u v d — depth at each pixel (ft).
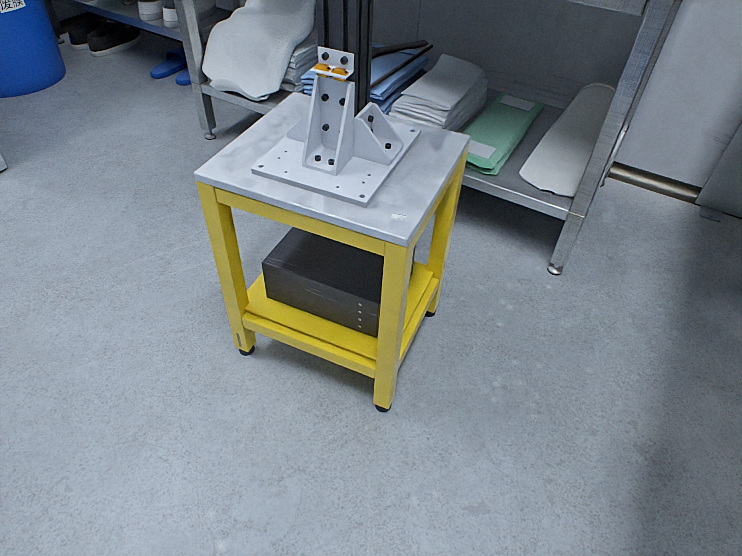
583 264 4.605
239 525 2.947
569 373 3.772
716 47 4.544
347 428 3.397
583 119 4.816
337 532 2.940
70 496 3.024
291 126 3.061
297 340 3.345
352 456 3.262
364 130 2.663
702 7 4.428
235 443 3.294
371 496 3.090
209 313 4.042
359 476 3.173
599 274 4.522
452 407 3.537
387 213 2.512
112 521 2.936
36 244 4.519
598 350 3.931
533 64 5.426
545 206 4.145
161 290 4.193
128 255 4.465
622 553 2.919
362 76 2.574
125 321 3.955
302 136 2.853
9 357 3.685
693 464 3.311
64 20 7.839
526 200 4.202
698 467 3.298
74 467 3.146
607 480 3.215
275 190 2.609
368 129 2.655
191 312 4.042
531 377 3.735
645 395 3.664
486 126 4.752
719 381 3.772
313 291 3.258
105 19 7.984
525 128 4.797
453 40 5.710
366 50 2.520
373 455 3.272
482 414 3.507
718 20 4.425
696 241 4.892
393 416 3.471
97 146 5.649
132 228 4.716
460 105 4.672
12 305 4.023
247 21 5.139
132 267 4.365
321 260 3.320
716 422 3.533
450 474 3.204
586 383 3.716
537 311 4.188
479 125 4.761
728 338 4.064
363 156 2.772
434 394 3.604
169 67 6.946
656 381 3.751
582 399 3.621
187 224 4.785
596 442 3.394
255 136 2.967
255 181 2.657
